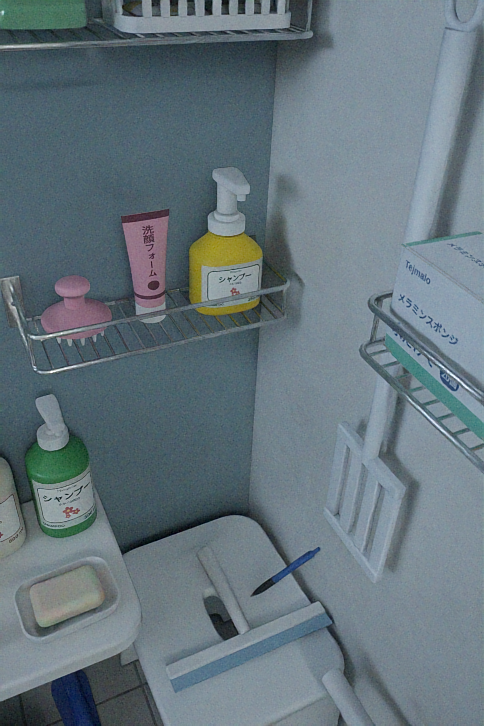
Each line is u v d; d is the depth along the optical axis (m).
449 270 0.429
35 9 0.515
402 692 0.787
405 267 0.462
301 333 0.814
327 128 0.659
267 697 0.839
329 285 0.726
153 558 1.008
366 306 0.668
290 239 0.784
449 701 0.696
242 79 0.714
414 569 0.699
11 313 0.743
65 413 0.861
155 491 1.024
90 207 0.718
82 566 0.778
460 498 0.599
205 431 0.998
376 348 0.669
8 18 0.513
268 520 1.076
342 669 0.878
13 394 0.809
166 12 0.544
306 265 0.763
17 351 0.778
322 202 0.700
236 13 0.570
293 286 0.805
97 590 0.750
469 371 0.421
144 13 0.537
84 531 0.859
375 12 0.554
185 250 0.803
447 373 0.418
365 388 0.706
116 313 0.810
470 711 0.664
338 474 0.731
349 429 0.693
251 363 0.961
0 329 0.752
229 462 1.064
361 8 0.569
